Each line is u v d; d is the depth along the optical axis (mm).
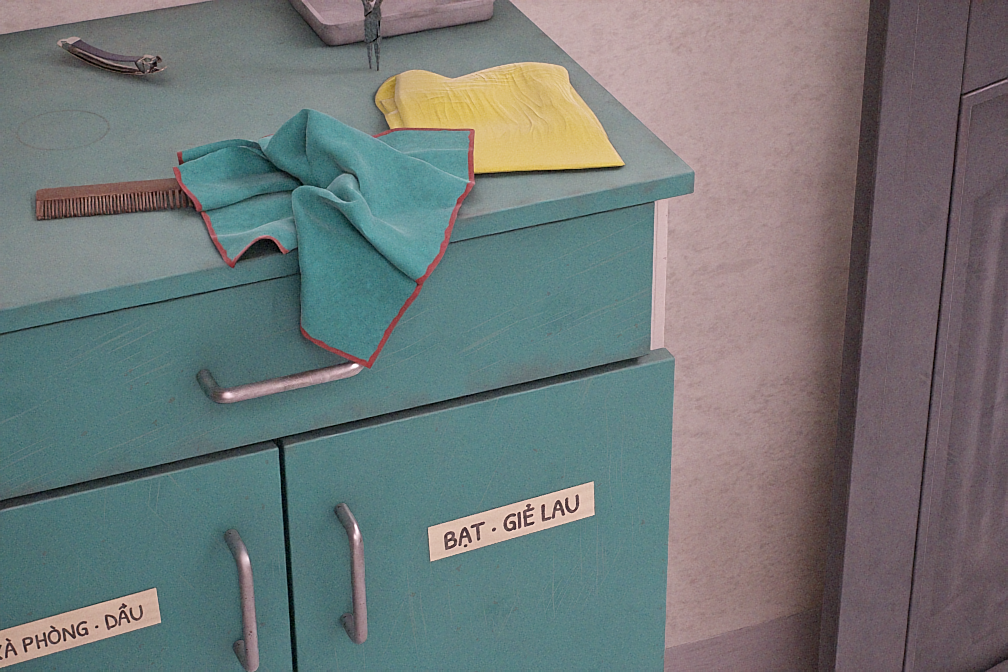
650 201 1639
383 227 1544
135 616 1642
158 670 1673
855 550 2146
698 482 2366
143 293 1517
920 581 2237
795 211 2250
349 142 1583
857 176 1995
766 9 2128
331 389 1616
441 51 1817
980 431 2235
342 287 1546
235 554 1619
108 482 1587
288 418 1614
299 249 1534
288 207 1581
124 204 1602
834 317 2332
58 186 1626
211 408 1586
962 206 2075
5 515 1563
